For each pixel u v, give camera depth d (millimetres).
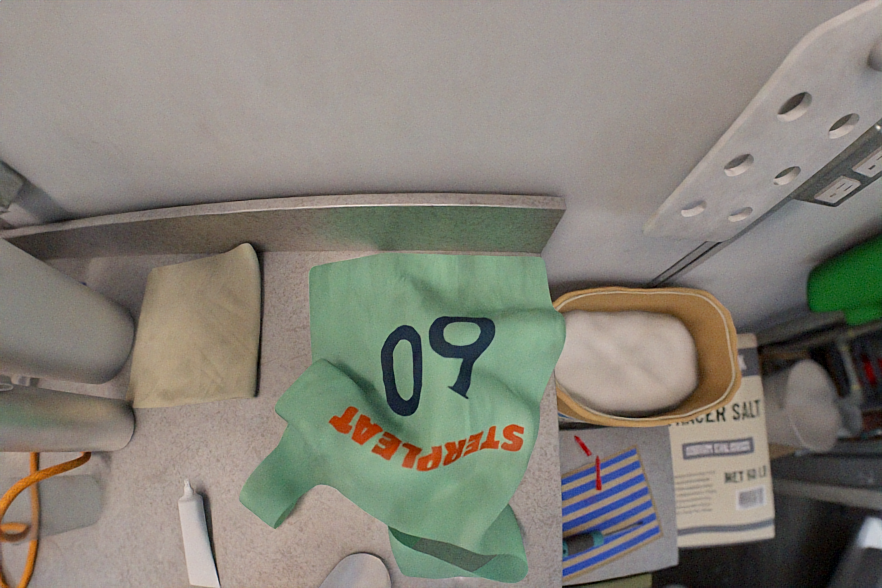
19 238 310
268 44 162
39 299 201
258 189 299
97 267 374
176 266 366
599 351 546
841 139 122
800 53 90
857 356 798
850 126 114
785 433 675
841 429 676
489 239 340
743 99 171
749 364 619
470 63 181
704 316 497
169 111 198
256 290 343
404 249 365
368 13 150
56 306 219
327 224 316
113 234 319
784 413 668
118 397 295
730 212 210
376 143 249
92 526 229
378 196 291
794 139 134
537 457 276
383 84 197
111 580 206
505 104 210
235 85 187
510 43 167
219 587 218
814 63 91
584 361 532
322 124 228
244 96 197
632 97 191
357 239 345
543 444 280
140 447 273
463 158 264
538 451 278
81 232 309
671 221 231
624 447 562
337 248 364
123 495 249
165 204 312
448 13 151
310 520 253
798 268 419
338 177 288
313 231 329
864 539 603
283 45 164
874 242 269
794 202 264
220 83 184
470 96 206
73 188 264
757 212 205
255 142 240
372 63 182
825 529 756
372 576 230
